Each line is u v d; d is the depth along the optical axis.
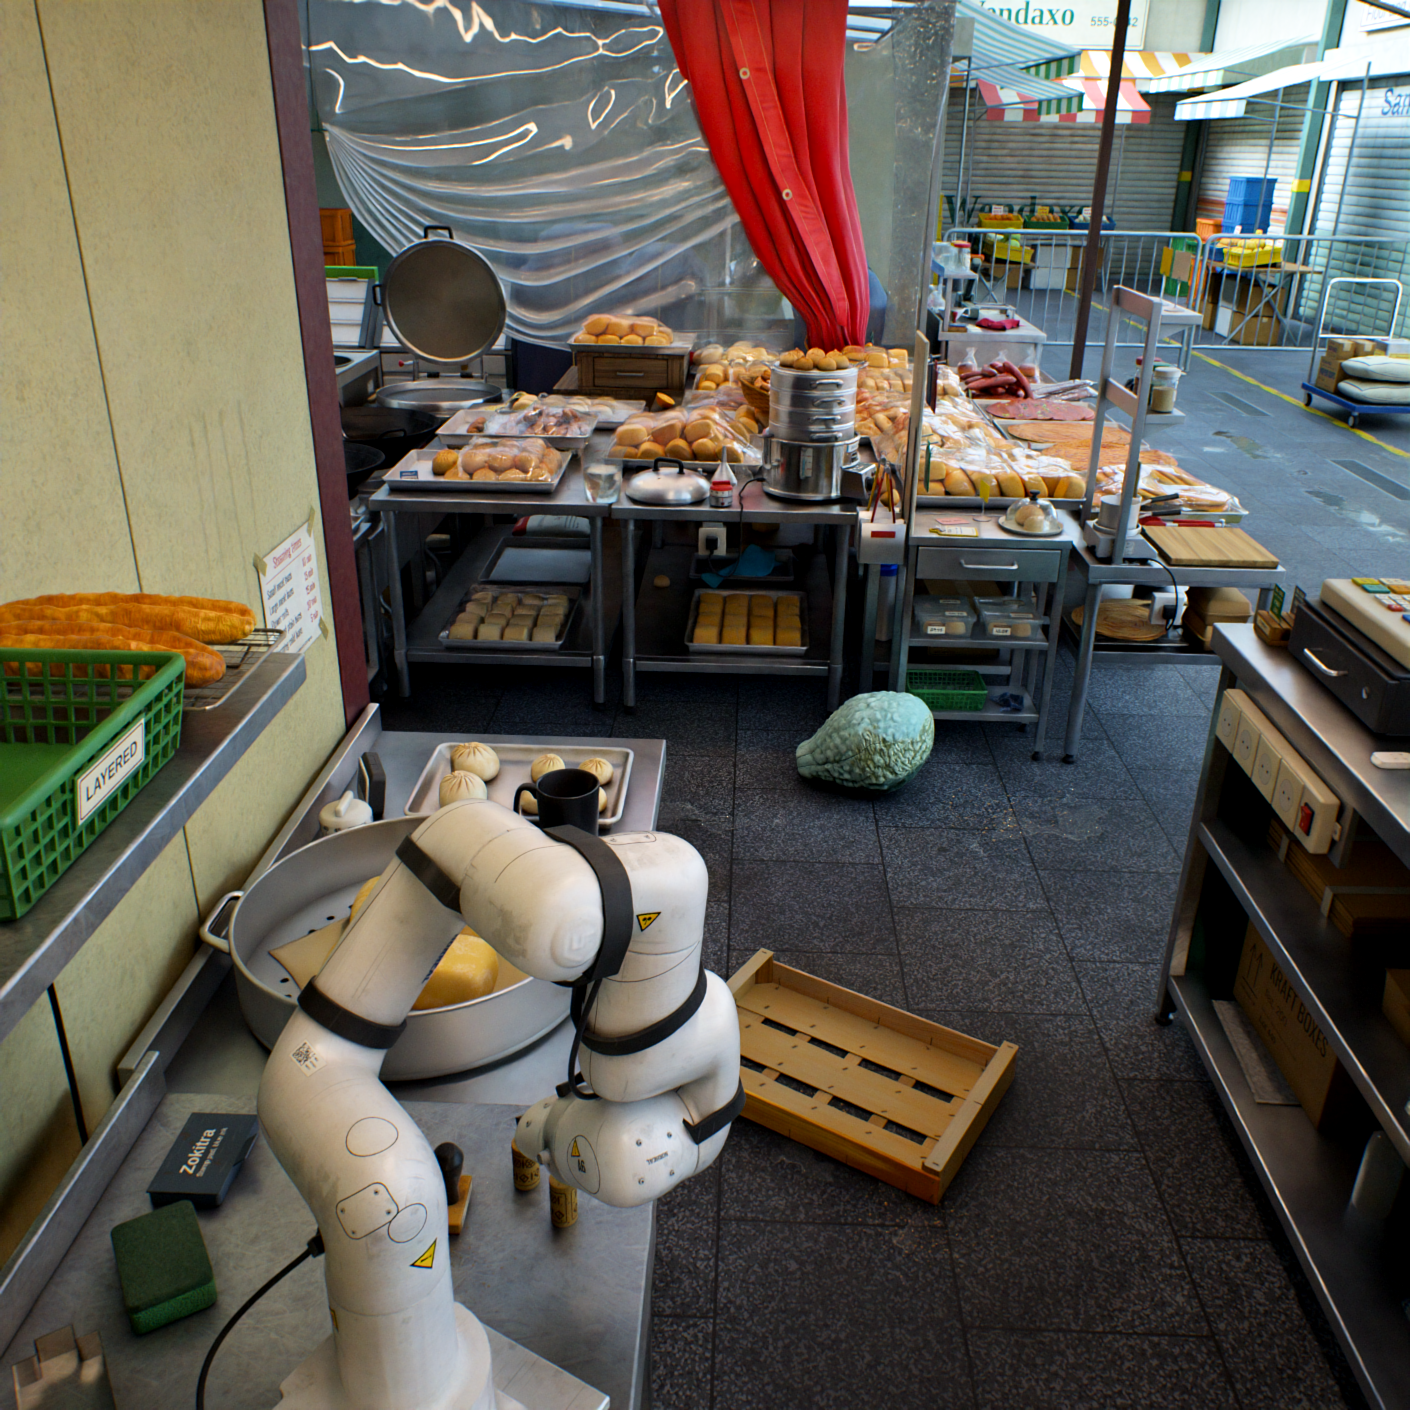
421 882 0.850
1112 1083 2.522
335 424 1.898
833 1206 2.216
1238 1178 2.295
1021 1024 2.686
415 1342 0.808
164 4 1.324
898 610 3.870
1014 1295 2.052
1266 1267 2.113
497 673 4.385
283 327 1.686
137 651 0.848
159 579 1.350
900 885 3.181
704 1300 2.032
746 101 5.722
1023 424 5.086
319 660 1.866
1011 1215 2.205
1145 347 3.328
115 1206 1.101
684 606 4.491
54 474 1.139
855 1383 1.901
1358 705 1.961
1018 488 3.810
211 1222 1.087
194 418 1.424
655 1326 1.986
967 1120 2.301
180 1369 0.957
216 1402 0.933
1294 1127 2.234
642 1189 0.906
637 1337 0.991
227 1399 0.935
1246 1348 1.969
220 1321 0.996
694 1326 1.987
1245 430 8.448
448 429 4.417
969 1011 2.723
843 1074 2.519
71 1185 1.059
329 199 10.263
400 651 4.043
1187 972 2.649
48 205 1.117
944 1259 2.116
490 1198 1.117
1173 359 11.250
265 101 1.603
